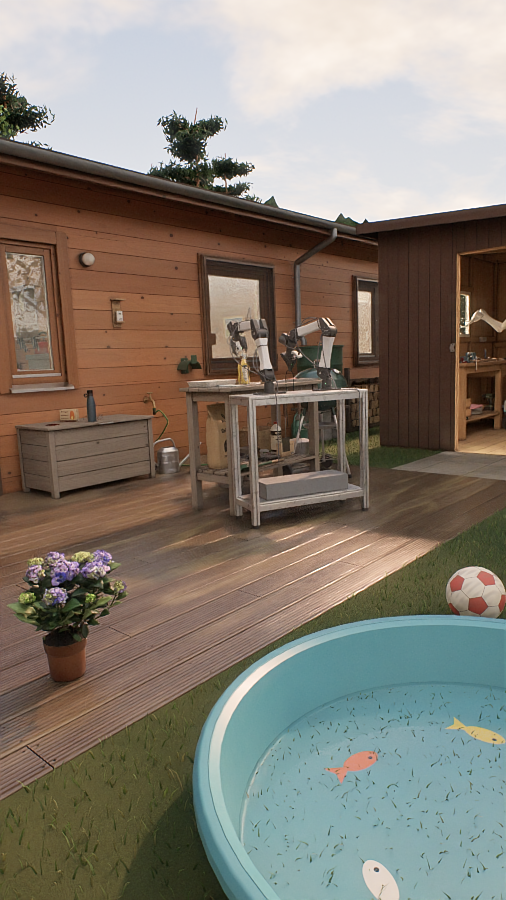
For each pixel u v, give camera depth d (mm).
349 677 1761
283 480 3754
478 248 5658
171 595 2620
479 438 6969
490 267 8607
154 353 5993
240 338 3976
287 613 2382
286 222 6477
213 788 1143
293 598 2530
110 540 3491
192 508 4176
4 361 4842
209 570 2915
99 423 4860
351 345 8635
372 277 8919
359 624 1807
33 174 4926
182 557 3131
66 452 4704
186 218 6171
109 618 2409
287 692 1629
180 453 6350
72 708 1782
